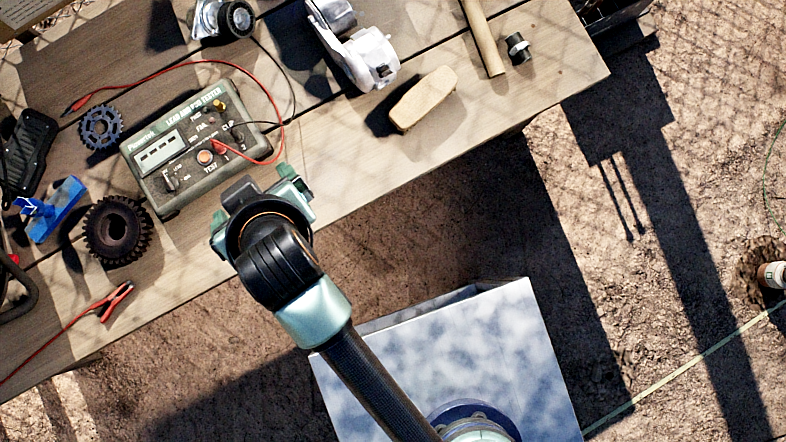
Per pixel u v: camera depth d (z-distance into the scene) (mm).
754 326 1684
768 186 1710
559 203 1683
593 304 1671
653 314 1675
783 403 1674
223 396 1621
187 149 983
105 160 1032
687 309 1679
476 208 1674
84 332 1013
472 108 1059
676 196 1697
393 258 1659
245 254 479
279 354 1633
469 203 1674
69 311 1014
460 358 1157
